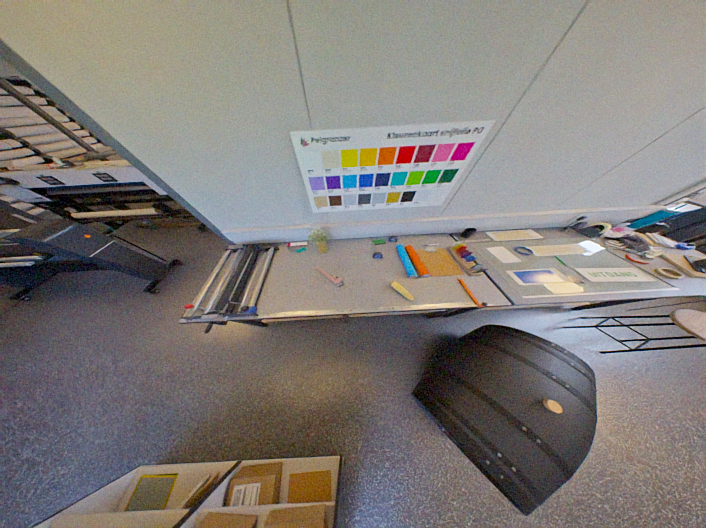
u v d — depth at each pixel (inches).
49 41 17.98
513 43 19.62
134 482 37.66
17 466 42.64
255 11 16.96
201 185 34.34
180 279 86.36
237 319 35.30
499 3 17.22
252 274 44.32
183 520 26.20
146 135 26.08
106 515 28.13
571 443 26.47
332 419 46.34
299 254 49.22
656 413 44.46
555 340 58.17
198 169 31.31
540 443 26.29
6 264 50.51
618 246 44.93
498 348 38.91
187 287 82.35
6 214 110.40
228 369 56.16
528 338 39.84
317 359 57.15
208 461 41.86
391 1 16.83
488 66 21.19
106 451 43.85
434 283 39.70
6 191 86.13
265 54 19.47
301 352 58.95
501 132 28.12
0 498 39.18
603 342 57.08
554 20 18.32
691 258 40.56
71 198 94.97
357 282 40.90
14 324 71.84
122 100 22.39
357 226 46.09
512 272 41.03
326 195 37.85
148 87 21.42
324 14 17.31
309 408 48.19
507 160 32.65
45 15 16.61
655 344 55.98
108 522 27.60
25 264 50.58
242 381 53.57
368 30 18.32
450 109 24.97
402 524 34.60
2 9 16.22
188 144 27.48
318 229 42.52
